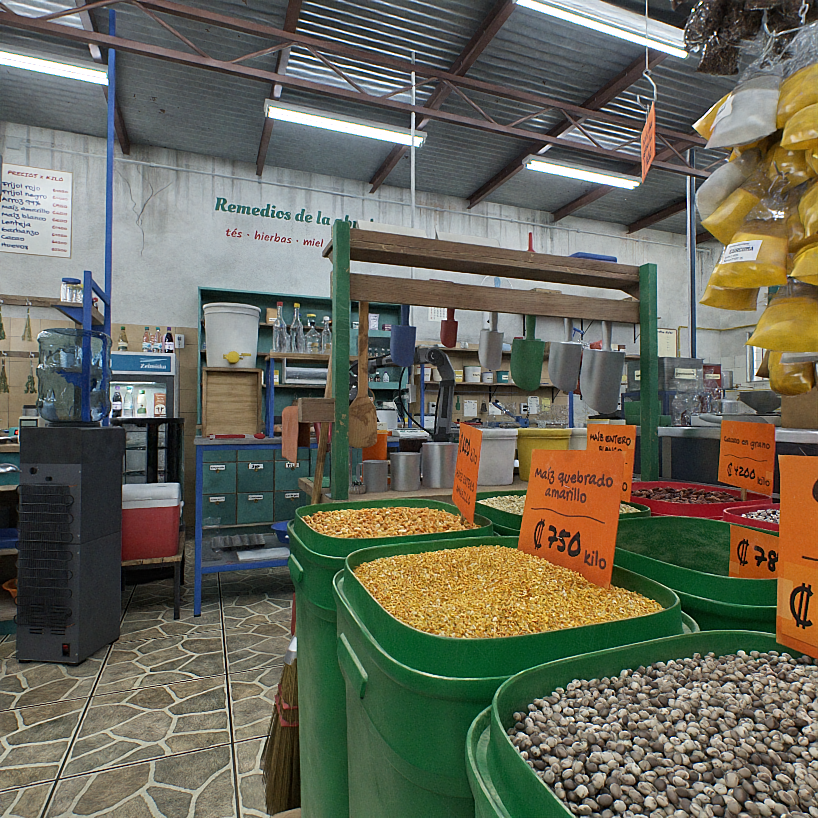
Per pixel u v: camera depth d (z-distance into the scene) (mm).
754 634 454
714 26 1169
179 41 3285
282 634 2375
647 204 5808
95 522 2156
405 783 464
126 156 4513
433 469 1514
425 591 636
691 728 327
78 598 2066
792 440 1354
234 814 1307
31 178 4260
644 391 1673
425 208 5504
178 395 4622
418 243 1426
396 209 5388
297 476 4442
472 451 909
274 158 4806
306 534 885
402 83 3711
